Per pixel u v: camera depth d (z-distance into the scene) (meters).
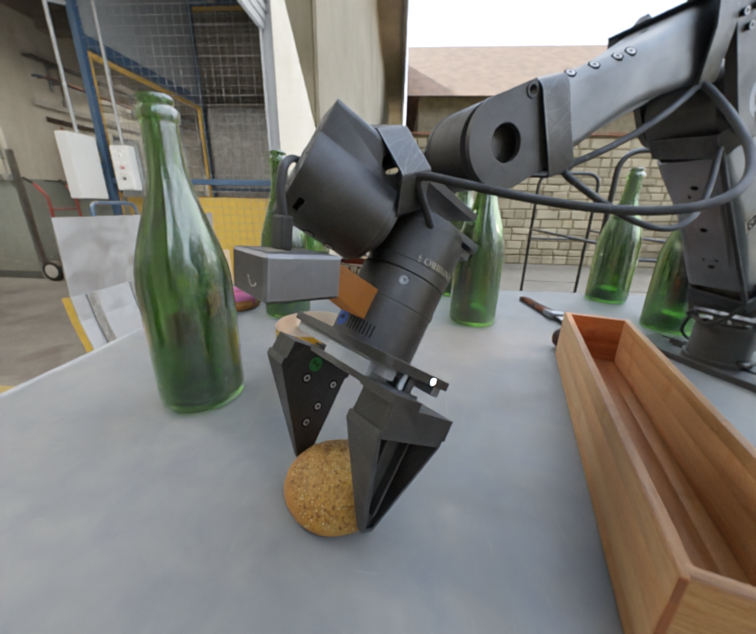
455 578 0.190
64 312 2.851
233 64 4.887
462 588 0.185
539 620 0.171
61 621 0.167
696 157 0.299
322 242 0.202
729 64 0.244
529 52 8.940
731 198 0.162
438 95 7.220
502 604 0.178
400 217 0.214
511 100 0.197
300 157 0.203
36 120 3.844
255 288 0.150
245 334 0.535
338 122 0.172
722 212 0.331
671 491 0.242
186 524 0.218
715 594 0.126
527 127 0.207
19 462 0.267
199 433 0.304
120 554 0.199
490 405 0.356
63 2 2.152
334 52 2.517
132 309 1.469
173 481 0.252
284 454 0.281
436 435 0.194
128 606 0.174
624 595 0.170
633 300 0.782
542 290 3.940
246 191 3.875
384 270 0.206
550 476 0.263
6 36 3.524
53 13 3.568
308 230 0.193
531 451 0.290
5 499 0.234
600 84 0.214
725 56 0.243
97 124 2.396
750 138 0.192
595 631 0.167
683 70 0.236
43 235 3.969
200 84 3.569
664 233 5.463
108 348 0.475
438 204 0.227
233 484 0.250
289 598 0.178
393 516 0.227
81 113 4.338
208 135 3.757
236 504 0.233
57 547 0.202
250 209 2.614
